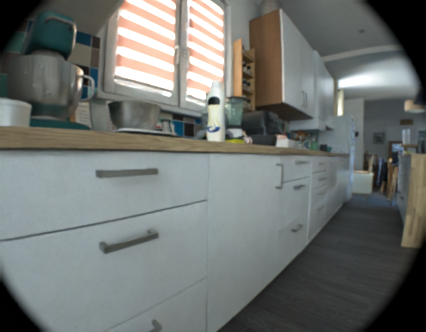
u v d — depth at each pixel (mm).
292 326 897
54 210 375
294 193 1321
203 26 1493
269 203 1054
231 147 755
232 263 833
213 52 1588
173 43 1301
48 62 445
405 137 2806
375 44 2521
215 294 761
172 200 590
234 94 1766
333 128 3350
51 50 489
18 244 327
